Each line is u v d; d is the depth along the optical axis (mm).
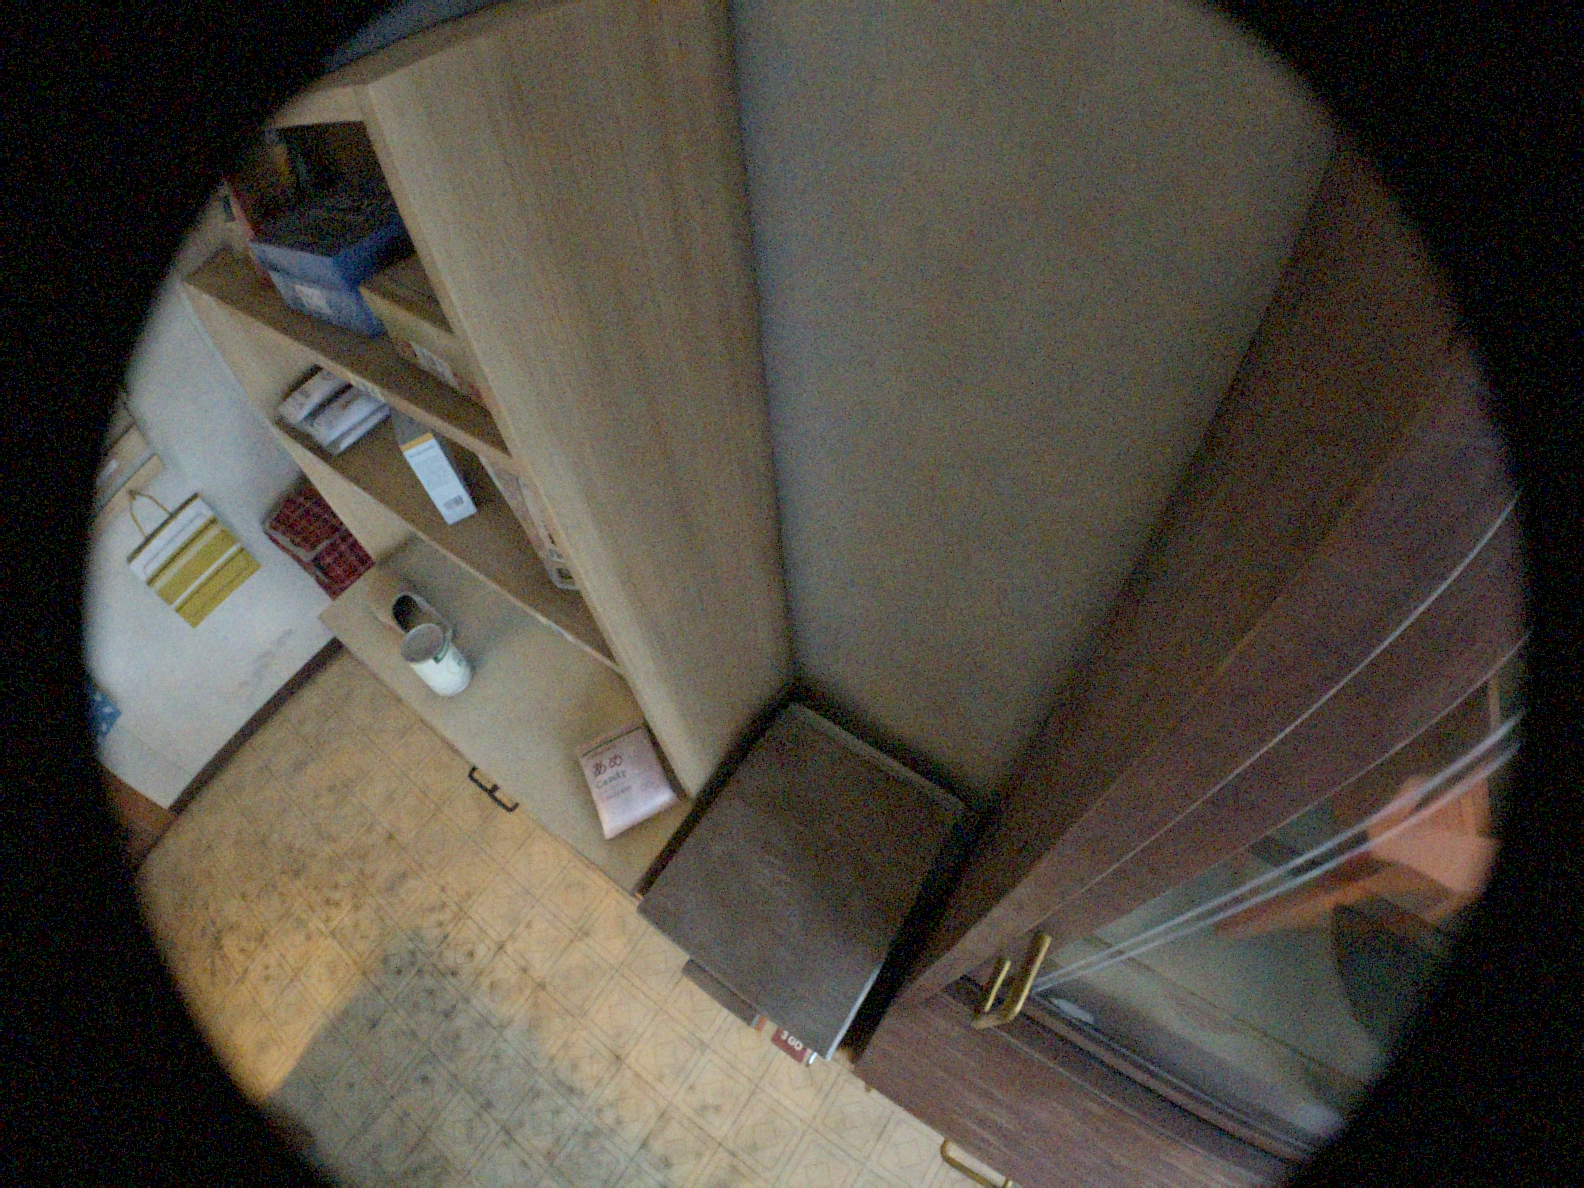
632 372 475
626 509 538
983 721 855
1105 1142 735
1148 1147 726
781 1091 1430
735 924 837
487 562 764
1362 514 92
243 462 1654
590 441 469
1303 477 128
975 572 659
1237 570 154
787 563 862
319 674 2134
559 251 374
